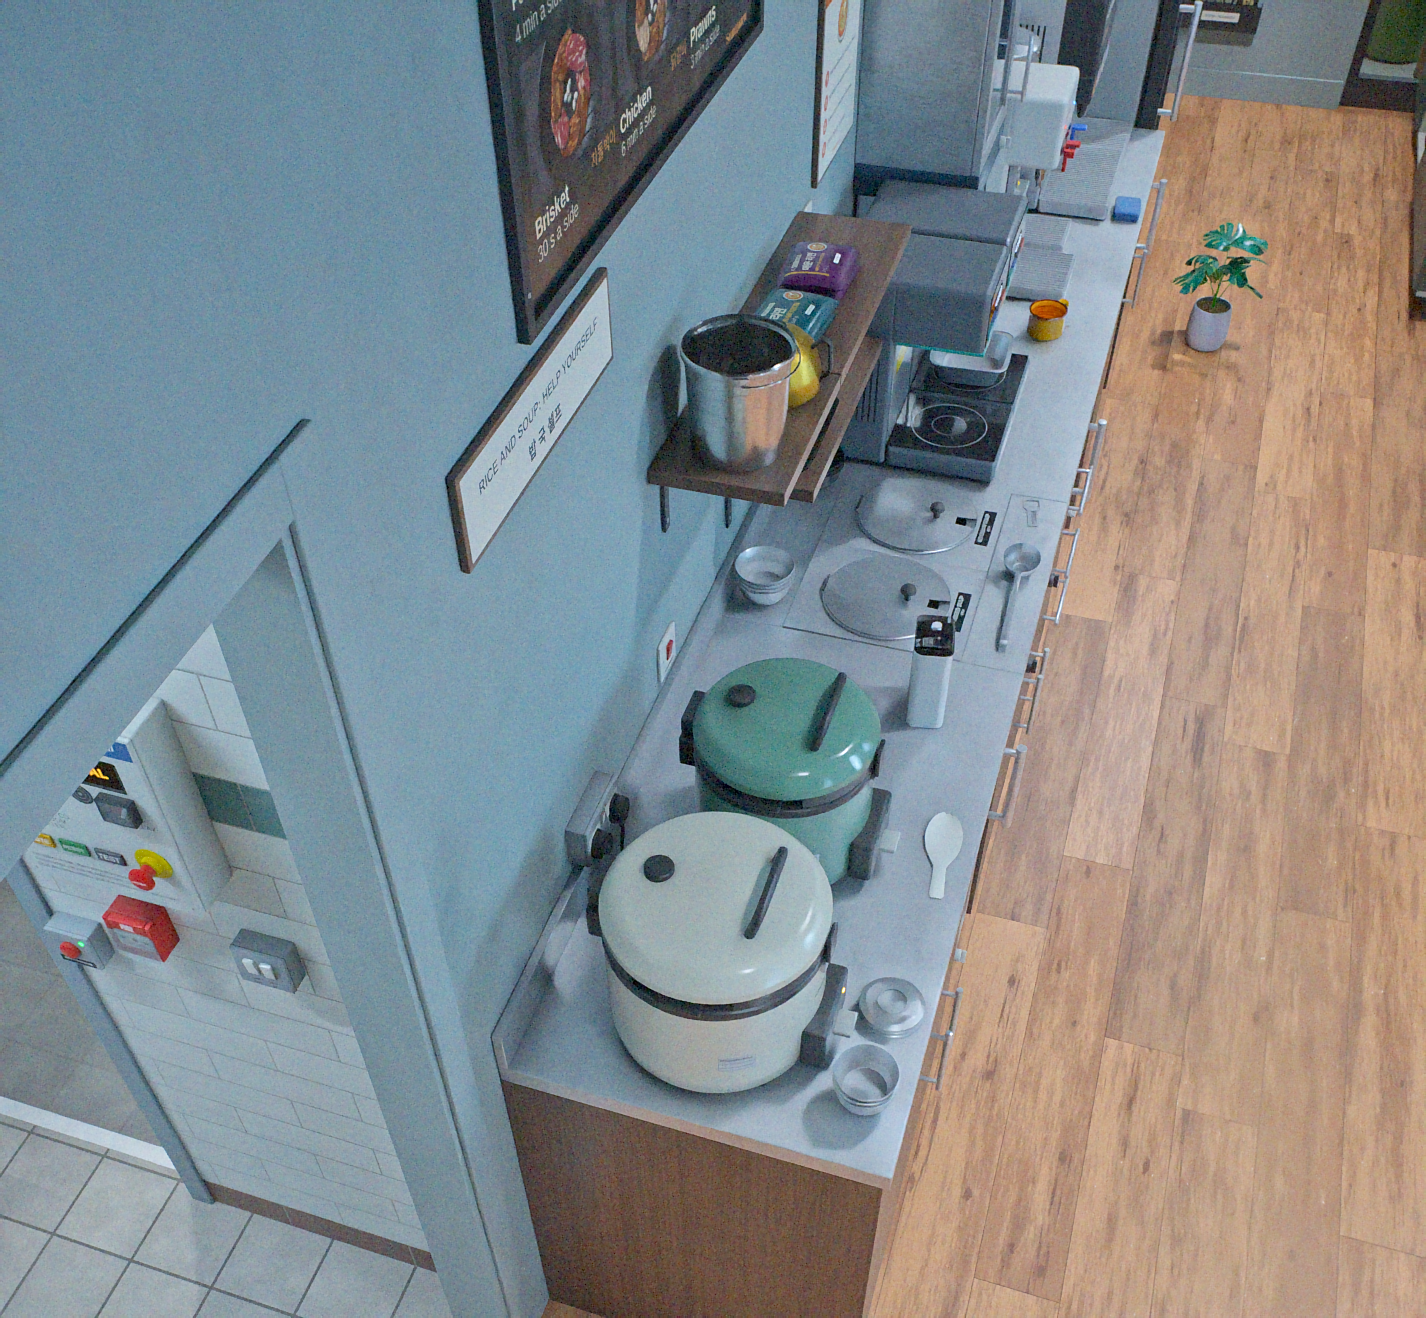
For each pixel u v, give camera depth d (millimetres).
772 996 2138
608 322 2076
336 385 1435
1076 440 3489
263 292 1283
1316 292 5628
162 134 1111
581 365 2013
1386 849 3790
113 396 1124
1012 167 3748
